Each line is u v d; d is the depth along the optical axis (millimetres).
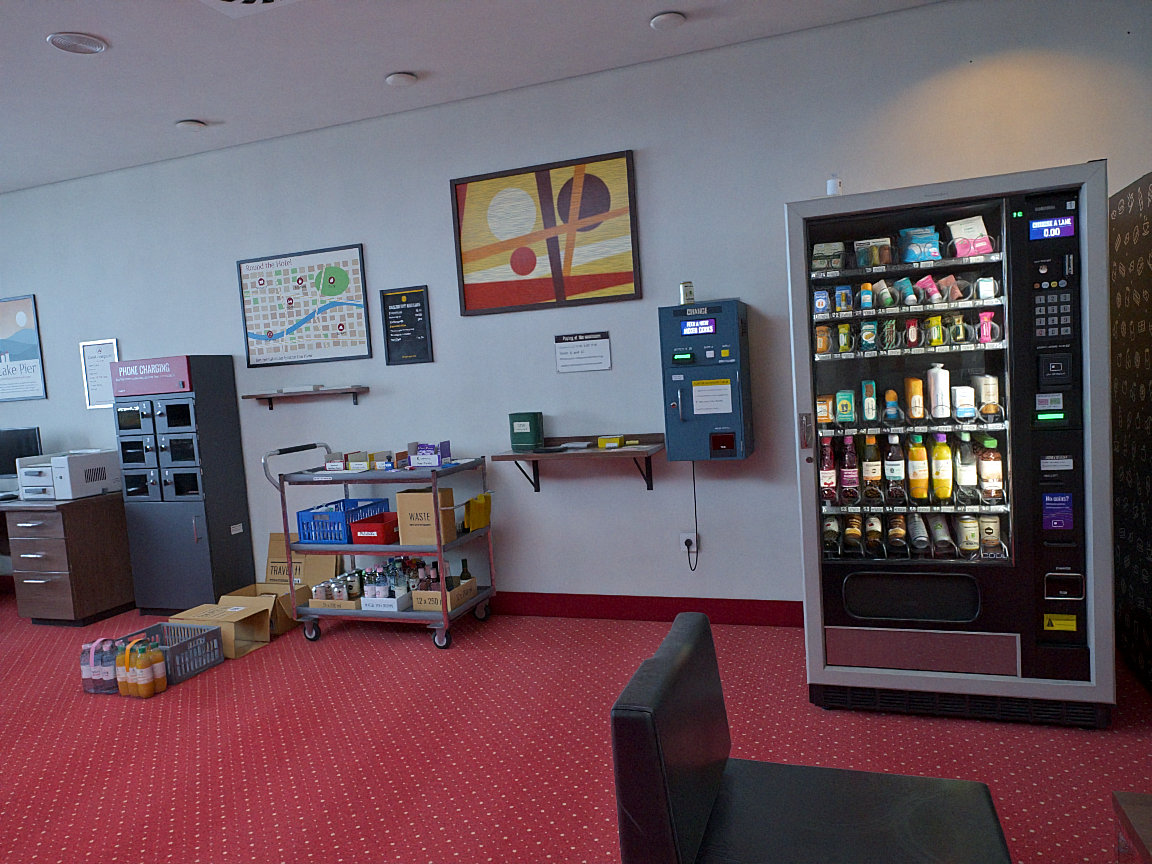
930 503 2918
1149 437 2759
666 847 1271
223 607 4256
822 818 1525
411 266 4393
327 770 2756
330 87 3892
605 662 3586
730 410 3583
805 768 1710
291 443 4785
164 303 5007
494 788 2557
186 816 2518
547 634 4025
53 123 4120
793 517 3832
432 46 3497
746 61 3699
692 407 3640
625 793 1284
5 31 3083
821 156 3630
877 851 1411
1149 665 2853
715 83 3755
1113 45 3220
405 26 3282
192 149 4713
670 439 3689
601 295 4030
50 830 2491
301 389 4578
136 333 5109
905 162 3517
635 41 3596
